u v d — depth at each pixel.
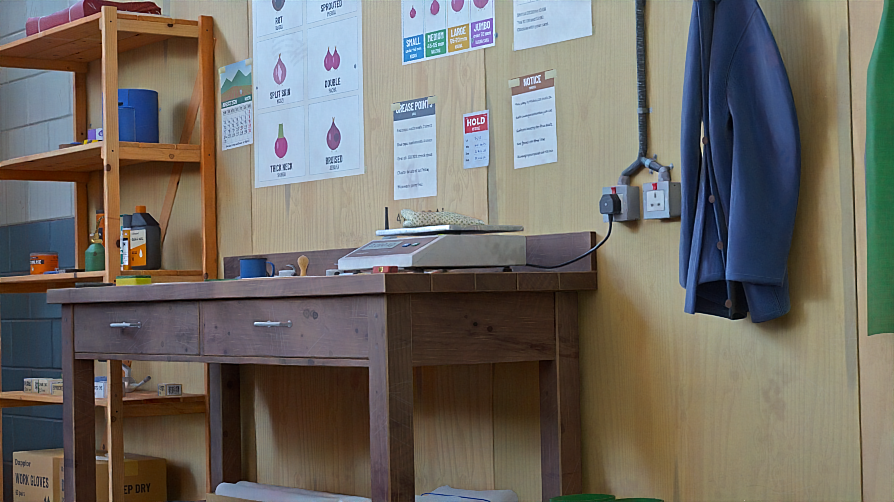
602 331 4.151
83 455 5.121
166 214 5.924
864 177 3.516
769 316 3.629
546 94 4.318
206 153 5.633
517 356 4.055
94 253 5.637
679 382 3.941
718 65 3.614
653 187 3.944
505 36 4.449
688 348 3.918
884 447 3.474
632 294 4.067
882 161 3.433
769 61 3.576
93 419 5.145
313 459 5.181
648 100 4.024
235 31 5.558
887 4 3.415
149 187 6.035
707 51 3.634
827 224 3.593
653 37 4.011
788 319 3.679
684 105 3.630
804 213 3.644
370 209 4.941
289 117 5.291
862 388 3.519
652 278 4.013
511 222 4.429
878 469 3.486
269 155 5.384
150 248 5.650
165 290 4.578
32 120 6.891
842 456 3.560
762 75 3.615
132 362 6.138
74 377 5.112
